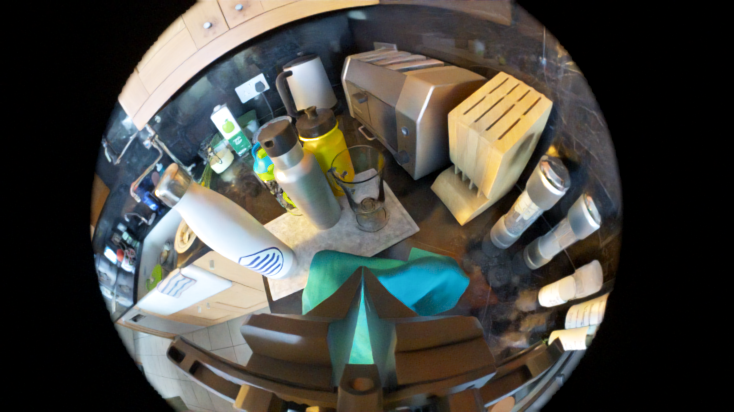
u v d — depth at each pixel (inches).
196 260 18.75
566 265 8.47
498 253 11.14
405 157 13.86
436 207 14.16
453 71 9.80
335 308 2.81
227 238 7.48
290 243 14.89
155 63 6.34
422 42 13.75
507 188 12.06
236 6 7.11
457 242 12.38
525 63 6.05
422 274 7.02
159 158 18.63
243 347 41.13
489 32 6.68
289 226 15.79
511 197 13.03
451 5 7.08
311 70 18.21
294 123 26.03
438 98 9.35
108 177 13.53
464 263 11.50
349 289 3.47
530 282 9.25
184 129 23.23
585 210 4.19
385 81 12.04
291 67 17.23
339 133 12.06
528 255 9.74
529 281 9.32
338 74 30.62
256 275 28.12
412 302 9.50
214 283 22.98
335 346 2.05
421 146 12.25
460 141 10.03
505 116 7.15
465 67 11.65
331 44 24.83
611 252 3.53
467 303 10.08
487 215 12.82
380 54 15.47
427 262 7.87
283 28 18.89
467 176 12.06
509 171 9.26
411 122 10.99
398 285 5.61
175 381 29.96
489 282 10.34
